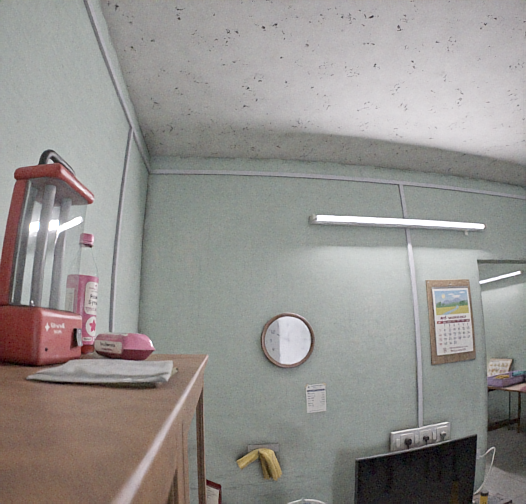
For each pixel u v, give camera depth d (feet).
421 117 4.811
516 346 12.587
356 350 5.589
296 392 5.323
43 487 0.240
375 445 5.220
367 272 5.943
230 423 5.099
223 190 6.023
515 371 12.059
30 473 0.263
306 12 3.066
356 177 6.336
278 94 4.456
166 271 5.572
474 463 4.559
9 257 1.225
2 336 1.133
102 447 0.376
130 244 4.853
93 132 3.144
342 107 4.712
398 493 4.355
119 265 4.303
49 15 1.888
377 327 5.722
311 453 5.097
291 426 5.180
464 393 5.590
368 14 3.026
